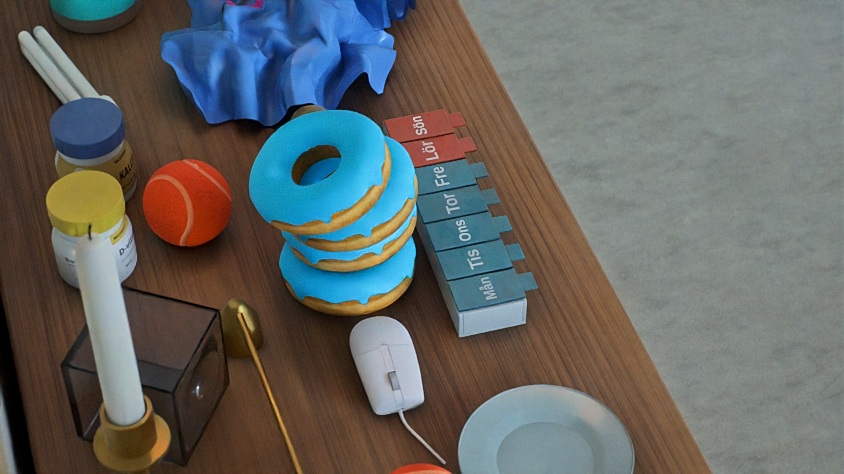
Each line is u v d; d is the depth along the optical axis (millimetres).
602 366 1193
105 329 890
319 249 1174
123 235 1231
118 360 908
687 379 2300
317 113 1169
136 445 954
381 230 1163
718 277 2432
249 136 1365
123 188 1298
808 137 2638
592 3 2878
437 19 1469
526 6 2874
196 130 1371
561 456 1130
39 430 1158
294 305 1236
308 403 1173
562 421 1150
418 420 1161
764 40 2805
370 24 1443
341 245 1165
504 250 1236
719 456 2209
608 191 2558
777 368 2312
